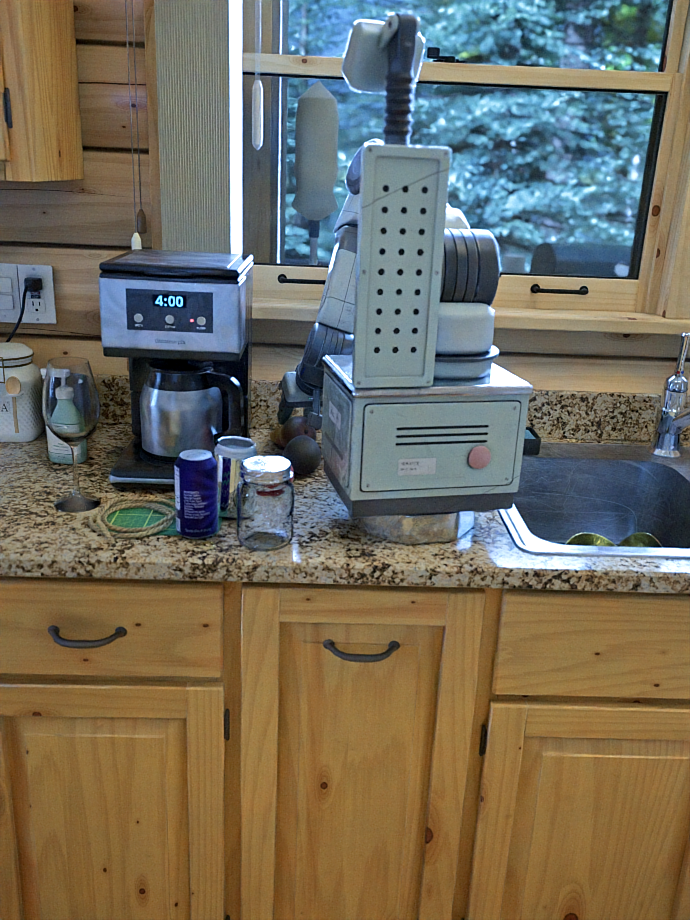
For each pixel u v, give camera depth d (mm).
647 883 1389
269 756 1285
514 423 1165
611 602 1214
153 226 1579
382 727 1275
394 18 963
